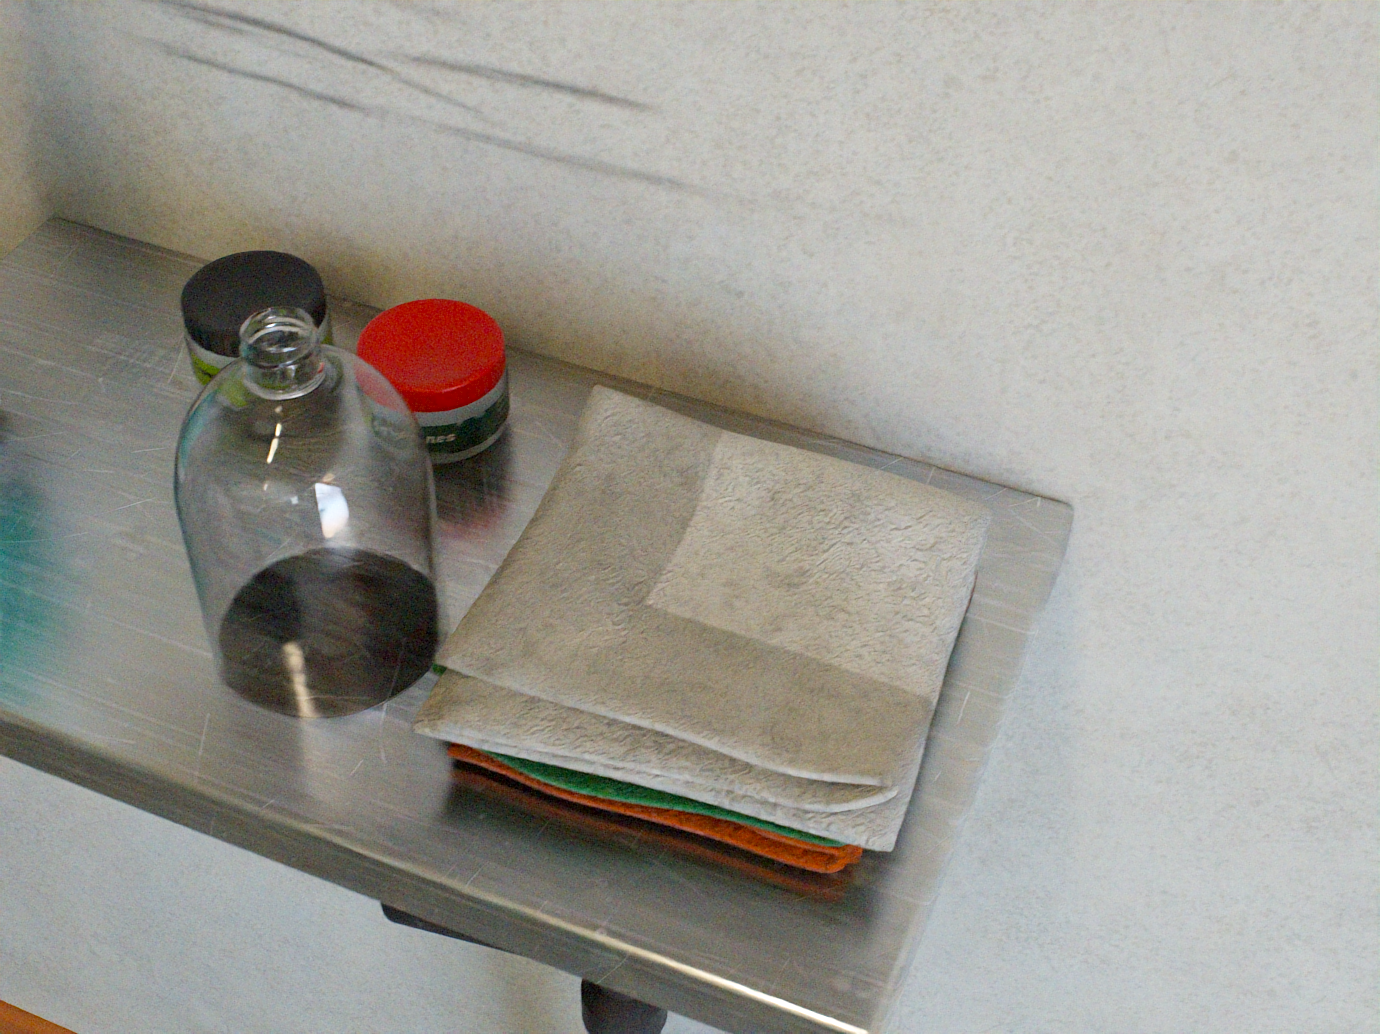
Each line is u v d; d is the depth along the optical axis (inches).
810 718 21.96
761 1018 21.25
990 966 35.52
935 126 23.60
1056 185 23.49
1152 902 32.32
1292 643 27.06
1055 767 30.93
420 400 26.09
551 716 22.05
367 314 29.66
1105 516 26.85
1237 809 29.89
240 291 27.53
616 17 24.38
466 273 28.60
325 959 46.66
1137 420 25.47
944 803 22.99
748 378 27.77
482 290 28.71
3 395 28.08
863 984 21.14
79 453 27.19
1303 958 31.75
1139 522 26.67
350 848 22.39
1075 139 22.94
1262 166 22.18
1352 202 22.03
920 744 21.64
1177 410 25.09
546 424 27.86
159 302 29.78
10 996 57.42
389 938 44.50
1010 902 33.91
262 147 28.49
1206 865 31.10
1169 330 24.28
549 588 23.30
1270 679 27.71
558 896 21.90
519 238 27.68
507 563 23.63
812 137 24.45
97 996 54.49
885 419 27.26
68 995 55.37
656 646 22.80
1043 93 22.69
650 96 25.02
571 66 25.20
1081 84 22.41
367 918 44.25
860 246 25.33
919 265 25.16
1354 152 21.60
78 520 26.20
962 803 23.04
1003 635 25.02
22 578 25.37
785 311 26.62
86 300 29.78
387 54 26.30
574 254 27.47
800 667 22.69
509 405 27.50
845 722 21.92
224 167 29.11
